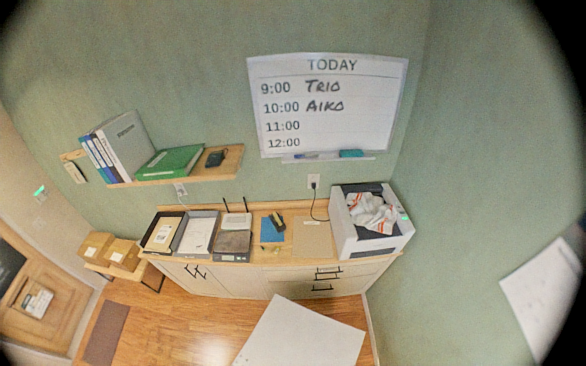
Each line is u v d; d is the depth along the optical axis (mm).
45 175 1058
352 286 1281
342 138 884
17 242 772
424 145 704
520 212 270
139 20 505
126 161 725
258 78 707
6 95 535
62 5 352
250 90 749
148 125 845
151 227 1132
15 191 755
